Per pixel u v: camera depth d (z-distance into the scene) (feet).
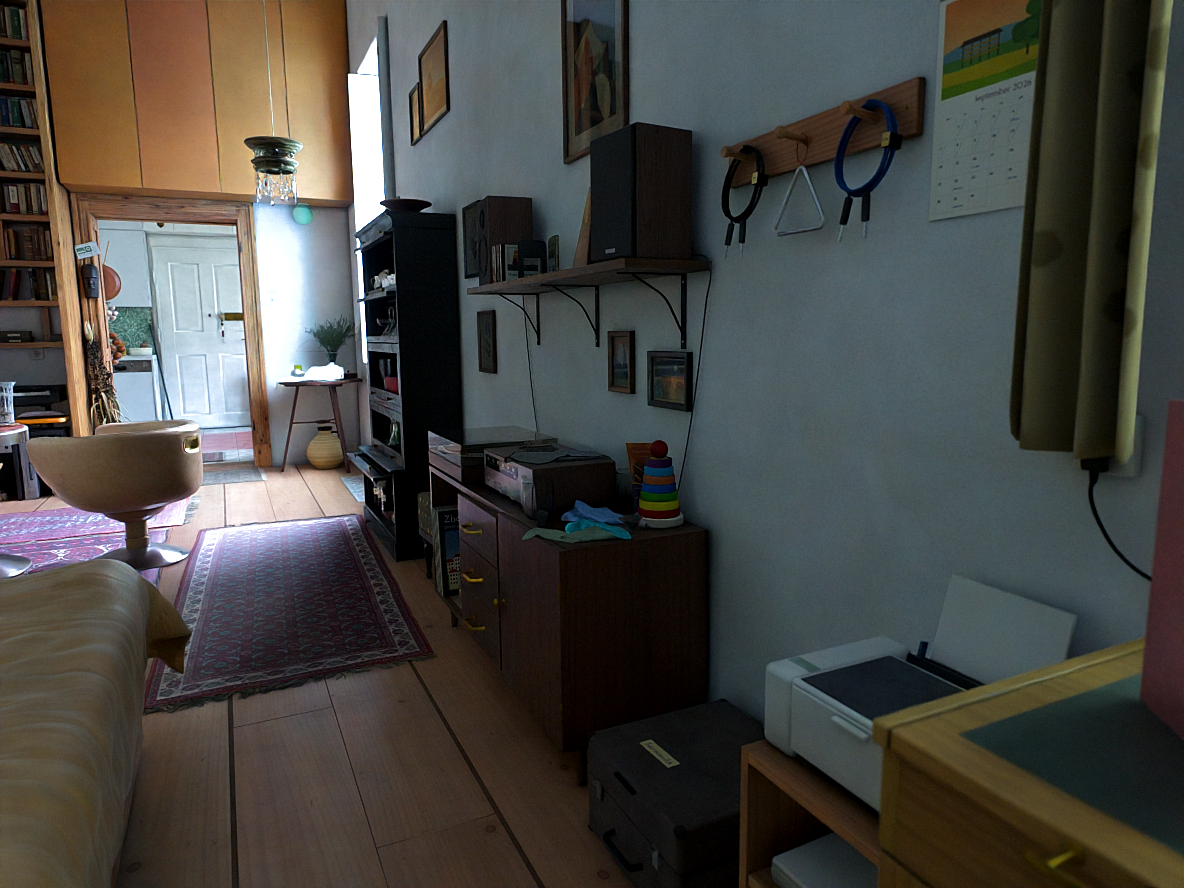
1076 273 3.095
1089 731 2.227
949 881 2.153
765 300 5.436
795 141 4.825
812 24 4.827
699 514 6.408
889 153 4.356
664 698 6.233
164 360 29.528
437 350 12.250
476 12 10.554
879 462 4.590
